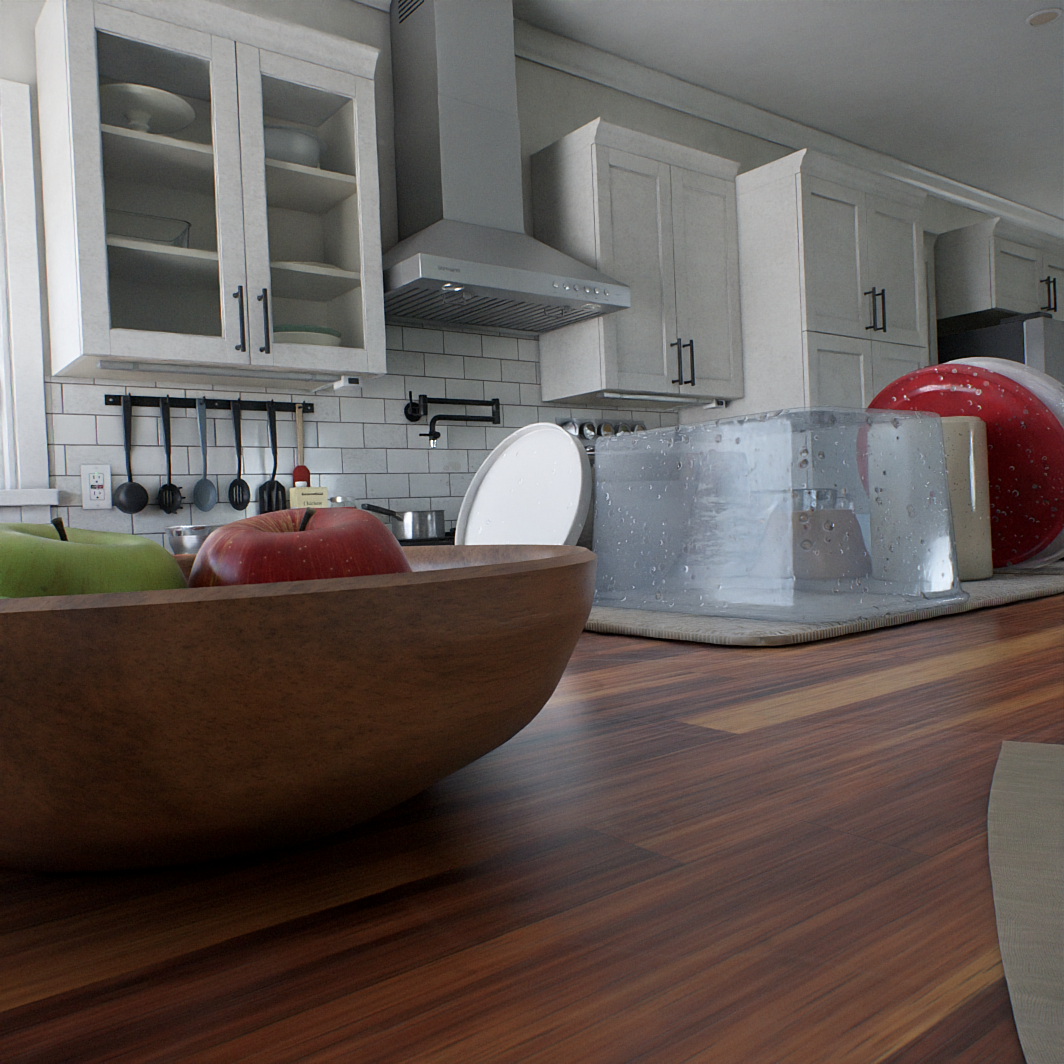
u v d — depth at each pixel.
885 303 3.522
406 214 2.885
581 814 0.233
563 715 0.349
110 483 2.387
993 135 4.354
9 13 2.276
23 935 0.176
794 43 3.404
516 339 3.202
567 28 3.230
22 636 0.151
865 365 3.419
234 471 2.591
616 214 3.055
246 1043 0.136
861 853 0.199
